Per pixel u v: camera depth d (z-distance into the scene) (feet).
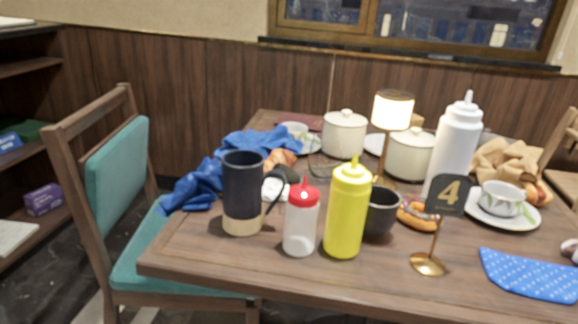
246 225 2.347
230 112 6.553
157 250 2.209
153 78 6.517
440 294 2.054
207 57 6.200
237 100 6.436
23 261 5.392
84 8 6.233
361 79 5.943
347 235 2.178
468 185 2.008
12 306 4.734
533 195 2.924
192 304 3.329
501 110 5.796
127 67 6.509
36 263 5.433
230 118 6.602
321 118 4.439
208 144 6.926
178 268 2.090
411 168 3.098
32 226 5.621
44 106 5.886
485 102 5.784
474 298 2.045
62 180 2.822
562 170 6.038
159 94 6.628
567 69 5.446
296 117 4.407
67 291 5.012
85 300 4.900
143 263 2.113
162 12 6.051
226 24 5.966
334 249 2.243
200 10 5.939
